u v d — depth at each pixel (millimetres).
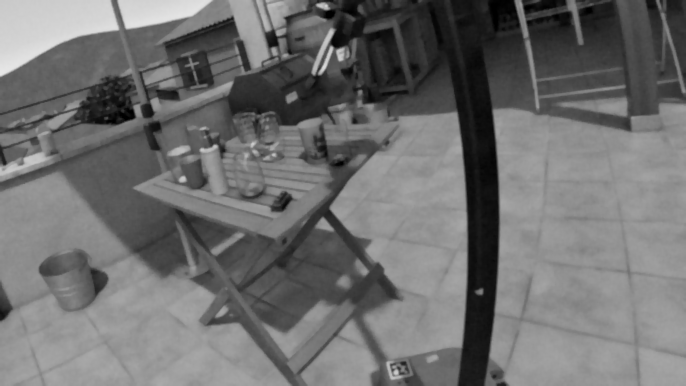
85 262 1635
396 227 1358
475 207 327
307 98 2038
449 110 2330
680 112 721
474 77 321
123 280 1760
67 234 1903
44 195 1887
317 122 972
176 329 1254
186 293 1493
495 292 306
